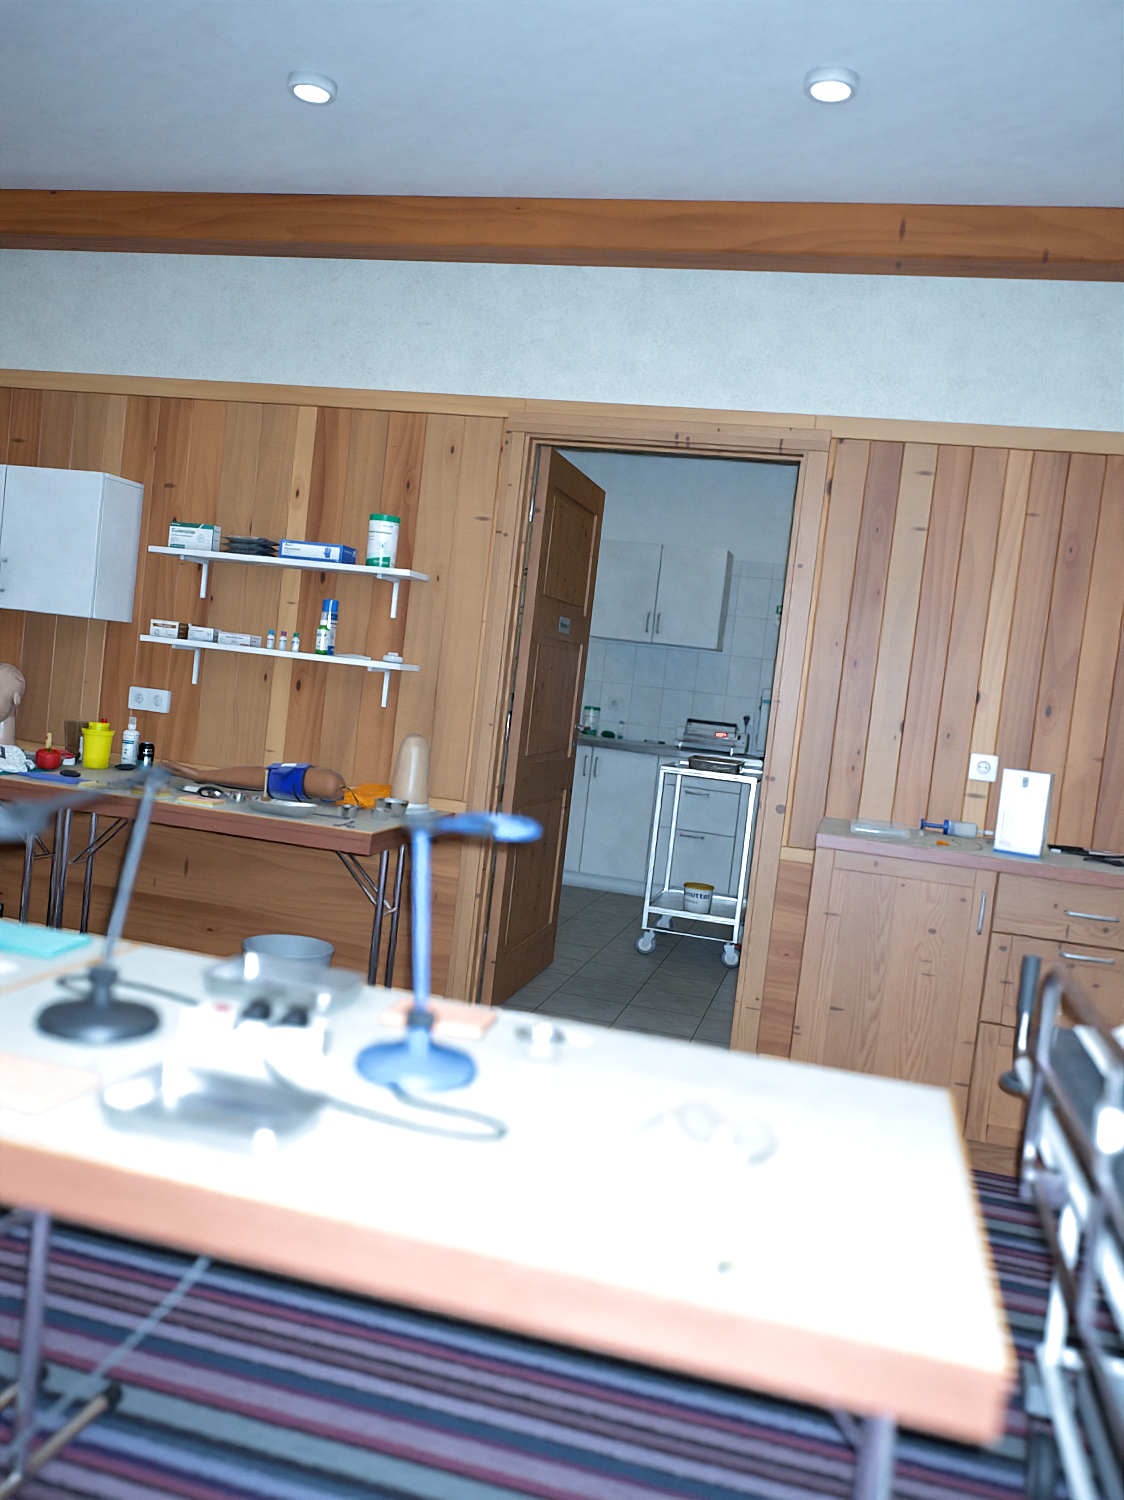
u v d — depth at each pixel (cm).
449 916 438.2
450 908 438.0
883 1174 140.4
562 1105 151.2
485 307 428.7
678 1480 197.9
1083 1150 142.6
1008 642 390.5
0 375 475.5
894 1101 167.1
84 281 466.5
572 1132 142.6
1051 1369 200.7
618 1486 194.8
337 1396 210.1
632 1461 201.4
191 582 459.1
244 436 452.2
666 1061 173.6
